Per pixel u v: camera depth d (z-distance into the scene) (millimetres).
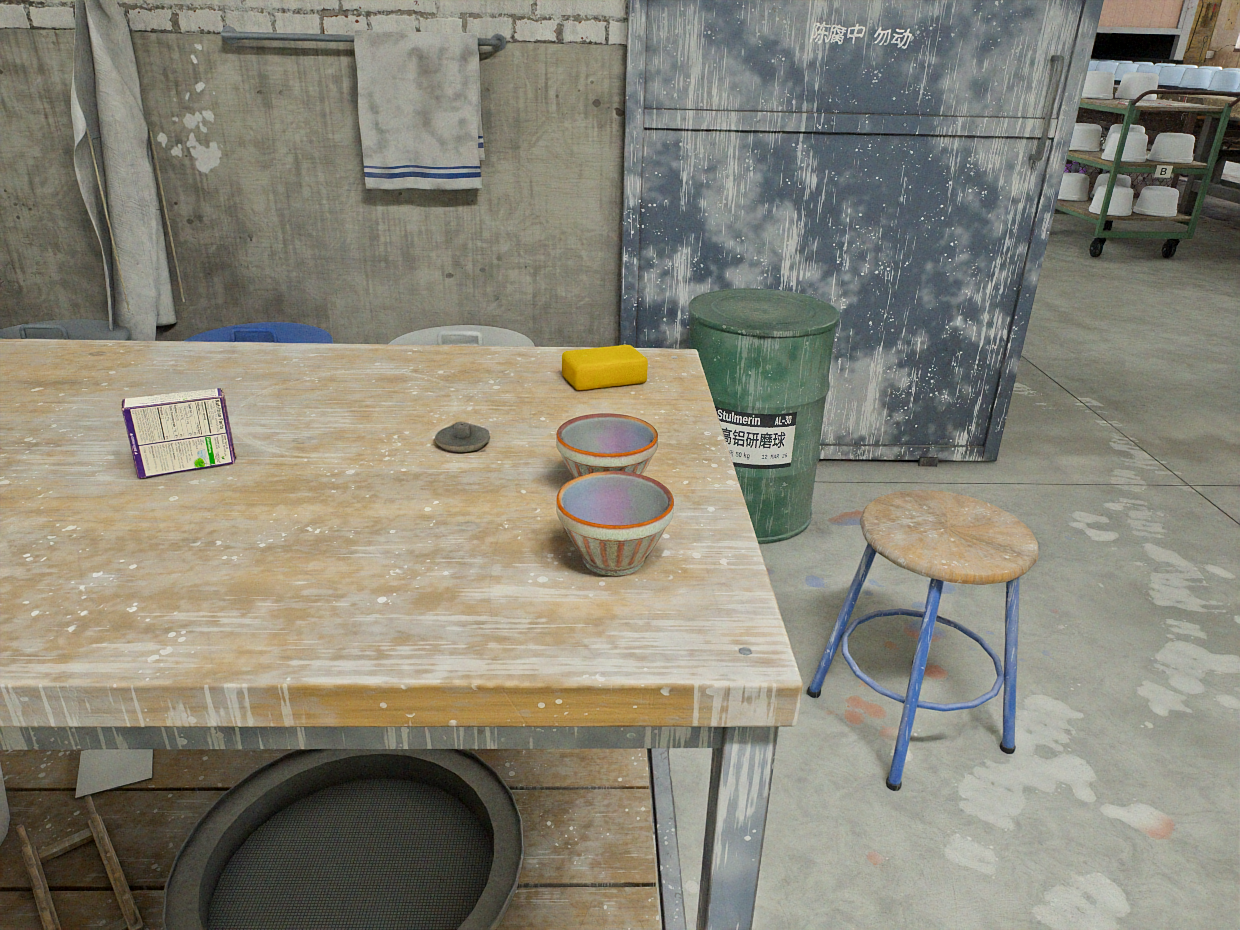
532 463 898
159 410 828
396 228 2571
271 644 629
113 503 803
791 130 2422
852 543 2424
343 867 1197
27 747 630
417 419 989
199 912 1087
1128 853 1524
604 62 2394
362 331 2703
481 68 2392
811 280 2619
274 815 1273
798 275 2611
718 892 709
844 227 2553
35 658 609
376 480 856
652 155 2451
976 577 1474
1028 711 1838
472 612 669
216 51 2356
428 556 737
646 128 2420
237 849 1218
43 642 624
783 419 2255
